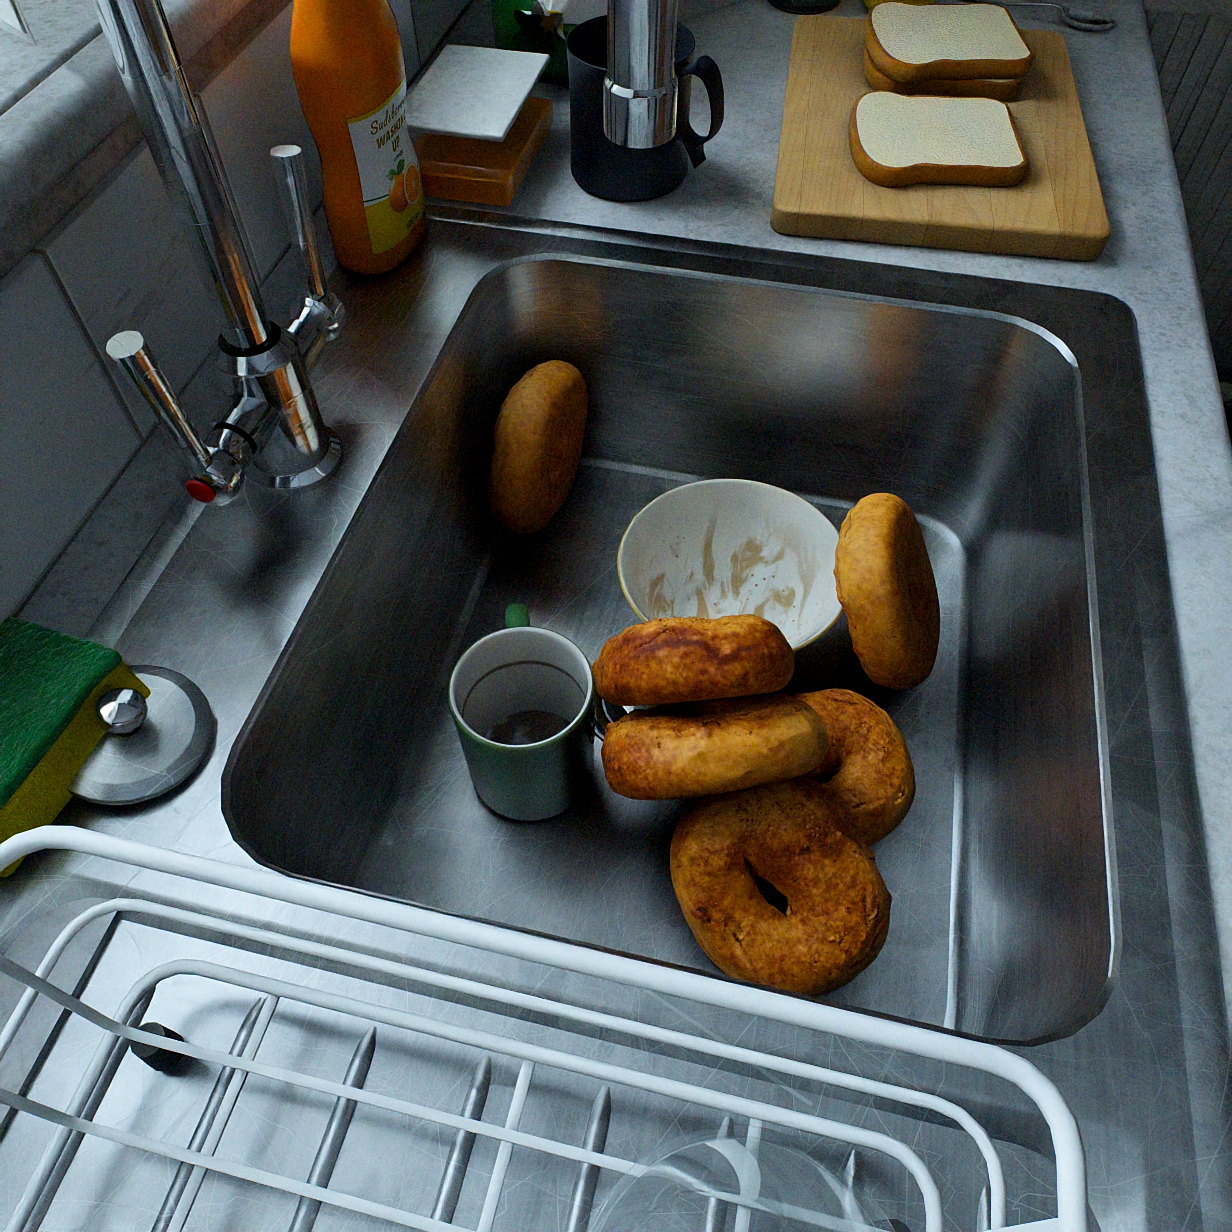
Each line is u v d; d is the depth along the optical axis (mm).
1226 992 369
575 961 256
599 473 770
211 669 456
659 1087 330
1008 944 482
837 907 507
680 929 556
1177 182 708
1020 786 514
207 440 461
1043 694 512
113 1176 339
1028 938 460
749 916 510
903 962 544
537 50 730
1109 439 544
